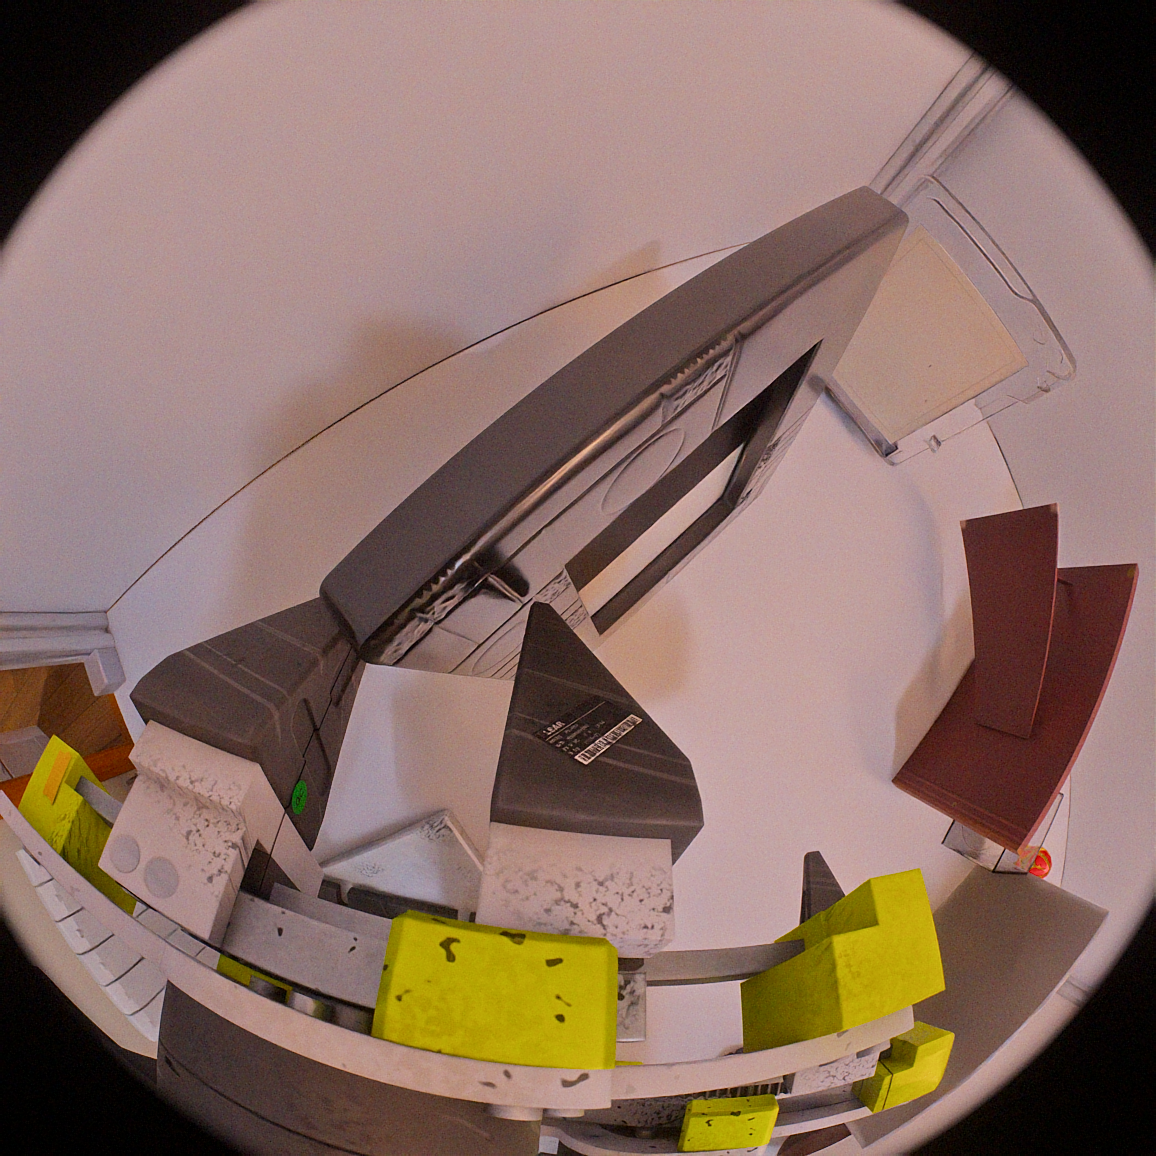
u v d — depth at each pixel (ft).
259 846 0.181
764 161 0.676
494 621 0.348
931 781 0.854
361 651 0.244
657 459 0.326
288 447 0.921
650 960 0.191
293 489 0.943
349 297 0.627
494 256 0.719
